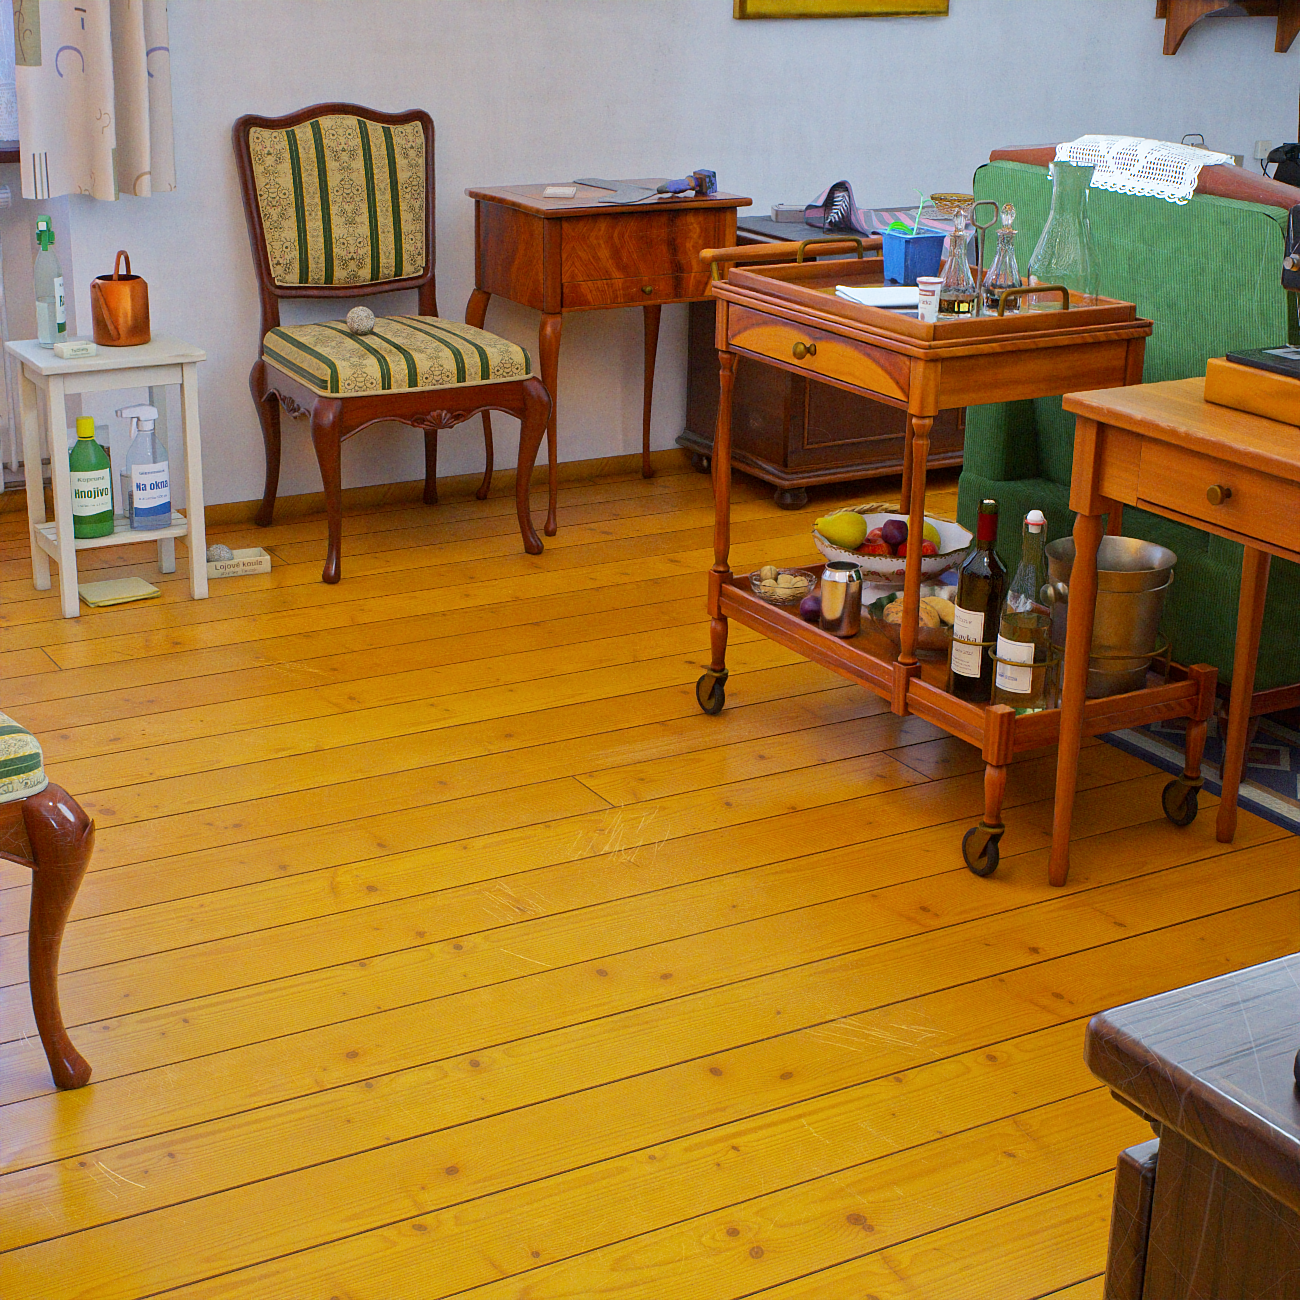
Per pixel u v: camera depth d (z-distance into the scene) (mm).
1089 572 2997
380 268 4779
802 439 5012
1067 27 5670
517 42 4906
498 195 4768
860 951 2954
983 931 3018
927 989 2854
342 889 3107
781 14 5189
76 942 2935
